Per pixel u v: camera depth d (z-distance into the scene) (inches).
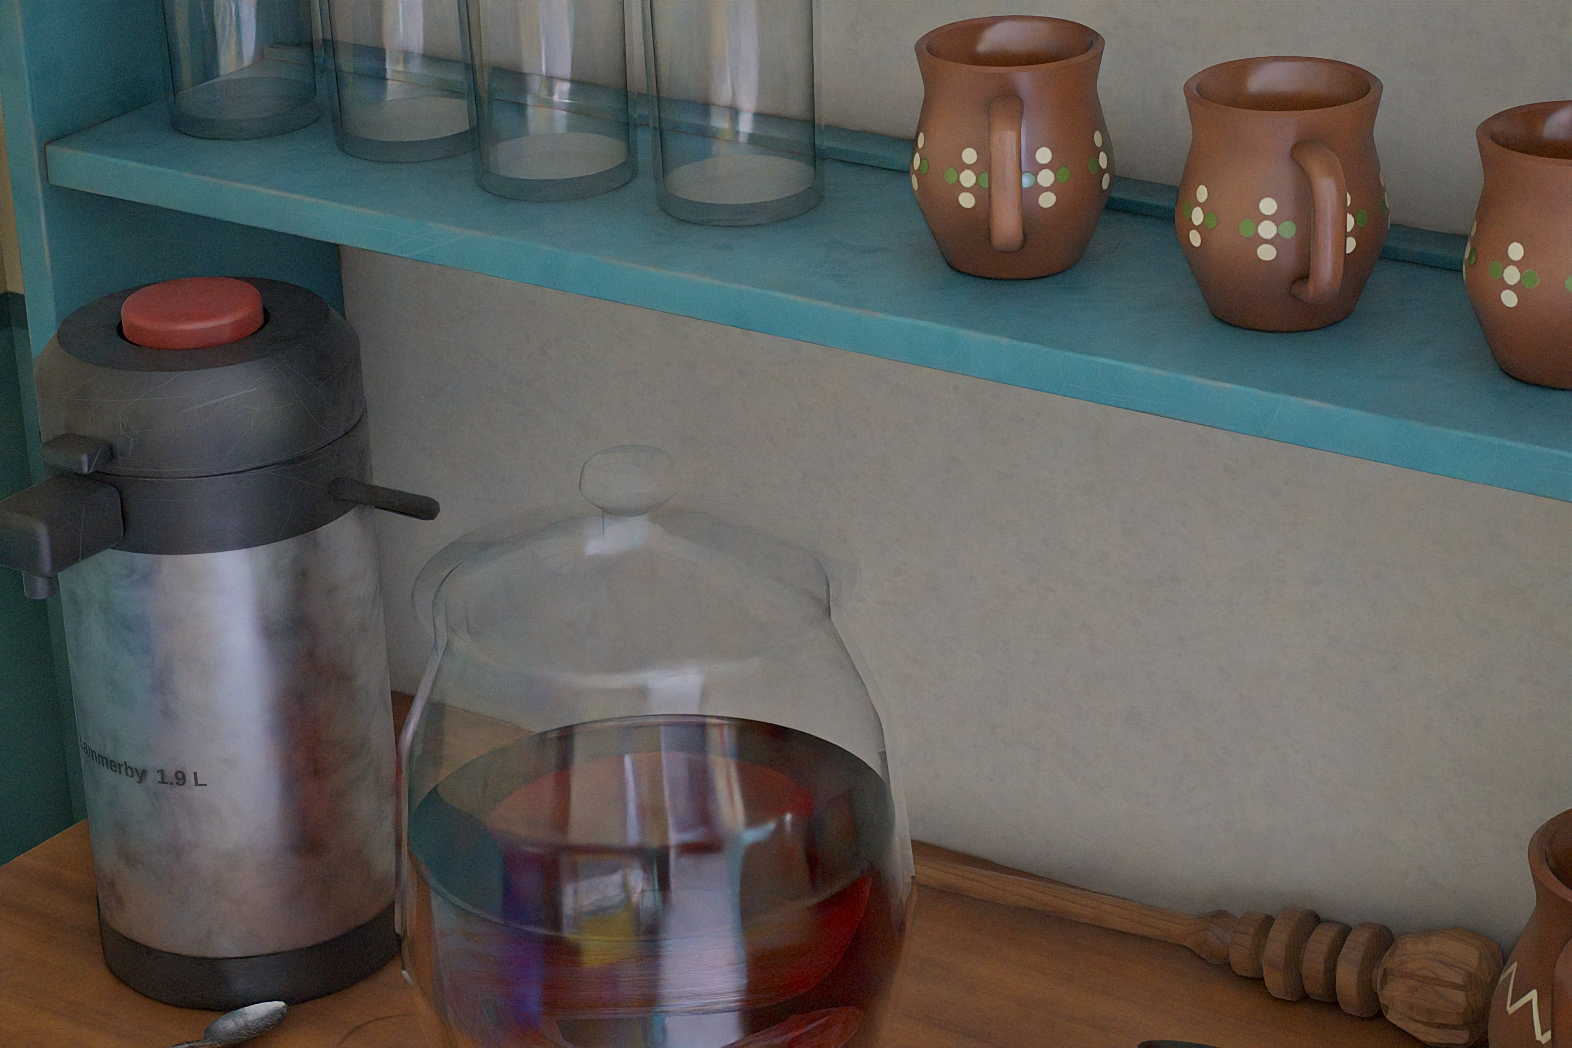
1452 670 68.85
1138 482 71.32
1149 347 61.61
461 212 68.83
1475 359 60.59
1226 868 73.21
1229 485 70.21
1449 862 70.29
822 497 75.72
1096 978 72.25
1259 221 60.72
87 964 74.21
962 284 64.52
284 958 71.95
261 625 69.48
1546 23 63.55
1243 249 60.92
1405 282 63.78
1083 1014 71.10
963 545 74.14
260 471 68.43
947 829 76.81
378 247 69.34
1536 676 67.91
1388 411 58.83
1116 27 68.25
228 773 70.39
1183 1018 70.84
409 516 74.20
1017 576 73.66
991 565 73.92
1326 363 60.69
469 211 68.87
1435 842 70.31
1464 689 68.84
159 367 68.12
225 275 78.19
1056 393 62.01
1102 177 64.06
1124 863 74.56
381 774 72.52
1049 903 73.51
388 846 73.12
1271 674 71.10
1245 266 61.05
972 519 73.81
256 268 78.89
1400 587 68.88
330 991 72.64
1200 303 63.28
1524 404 58.86
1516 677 68.15
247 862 71.10
